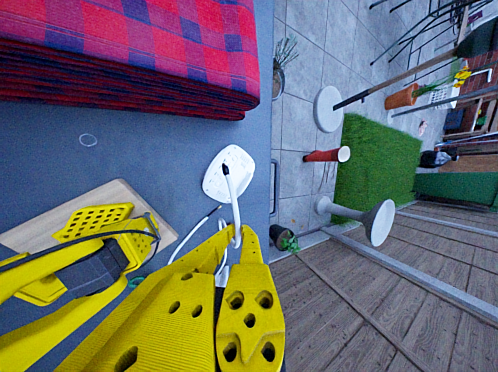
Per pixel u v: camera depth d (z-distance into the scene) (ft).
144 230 0.486
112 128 0.575
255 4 0.752
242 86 0.472
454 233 4.505
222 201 0.846
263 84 0.870
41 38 0.268
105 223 0.544
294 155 3.440
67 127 0.514
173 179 0.727
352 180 4.635
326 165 4.169
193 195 0.793
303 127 3.411
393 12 4.354
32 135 0.477
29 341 0.220
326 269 2.881
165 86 0.429
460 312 1.985
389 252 3.466
